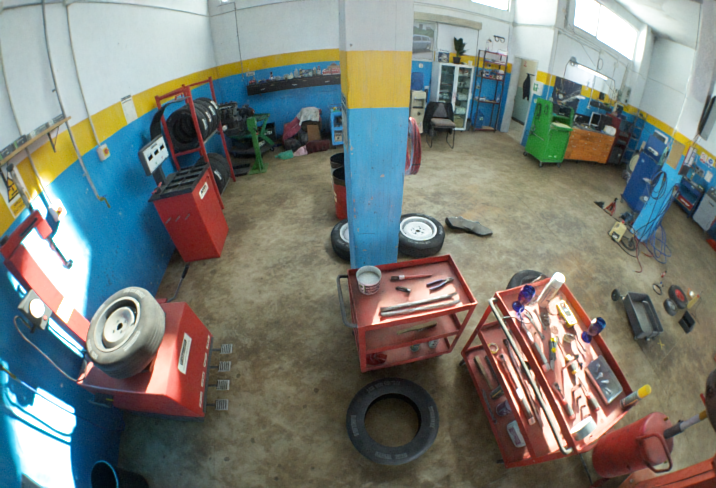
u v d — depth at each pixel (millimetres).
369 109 1135
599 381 883
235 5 3319
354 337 2011
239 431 1400
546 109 3933
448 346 1797
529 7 3629
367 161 1315
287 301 2261
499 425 1341
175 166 2855
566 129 3959
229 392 1608
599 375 893
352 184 1390
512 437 1240
